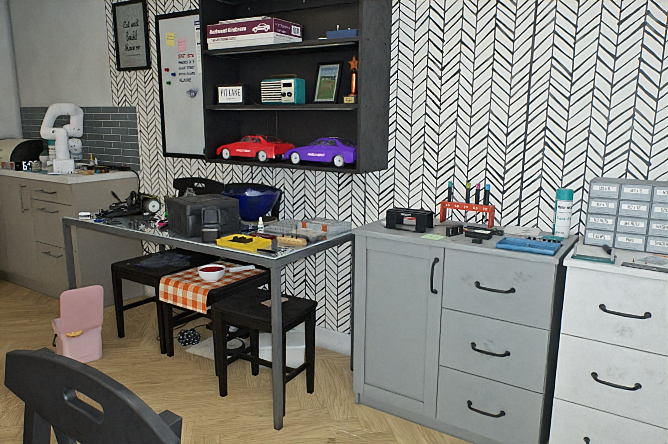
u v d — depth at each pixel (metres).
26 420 0.850
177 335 2.966
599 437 1.750
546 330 1.790
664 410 1.627
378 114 2.357
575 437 1.794
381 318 2.165
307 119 2.702
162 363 2.697
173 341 2.774
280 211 2.916
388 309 2.138
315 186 2.754
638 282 1.608
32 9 3.937
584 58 1.964
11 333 3.051
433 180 2.381
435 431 2.132
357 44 2.289
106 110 3.636
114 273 2.915
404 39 2.345
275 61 2.754
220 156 2.862
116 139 3.628
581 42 1.960
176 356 2.777
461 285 1.935
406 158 2.437
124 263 2.925
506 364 1.889
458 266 1.929
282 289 3.006
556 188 2.095
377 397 2.234
